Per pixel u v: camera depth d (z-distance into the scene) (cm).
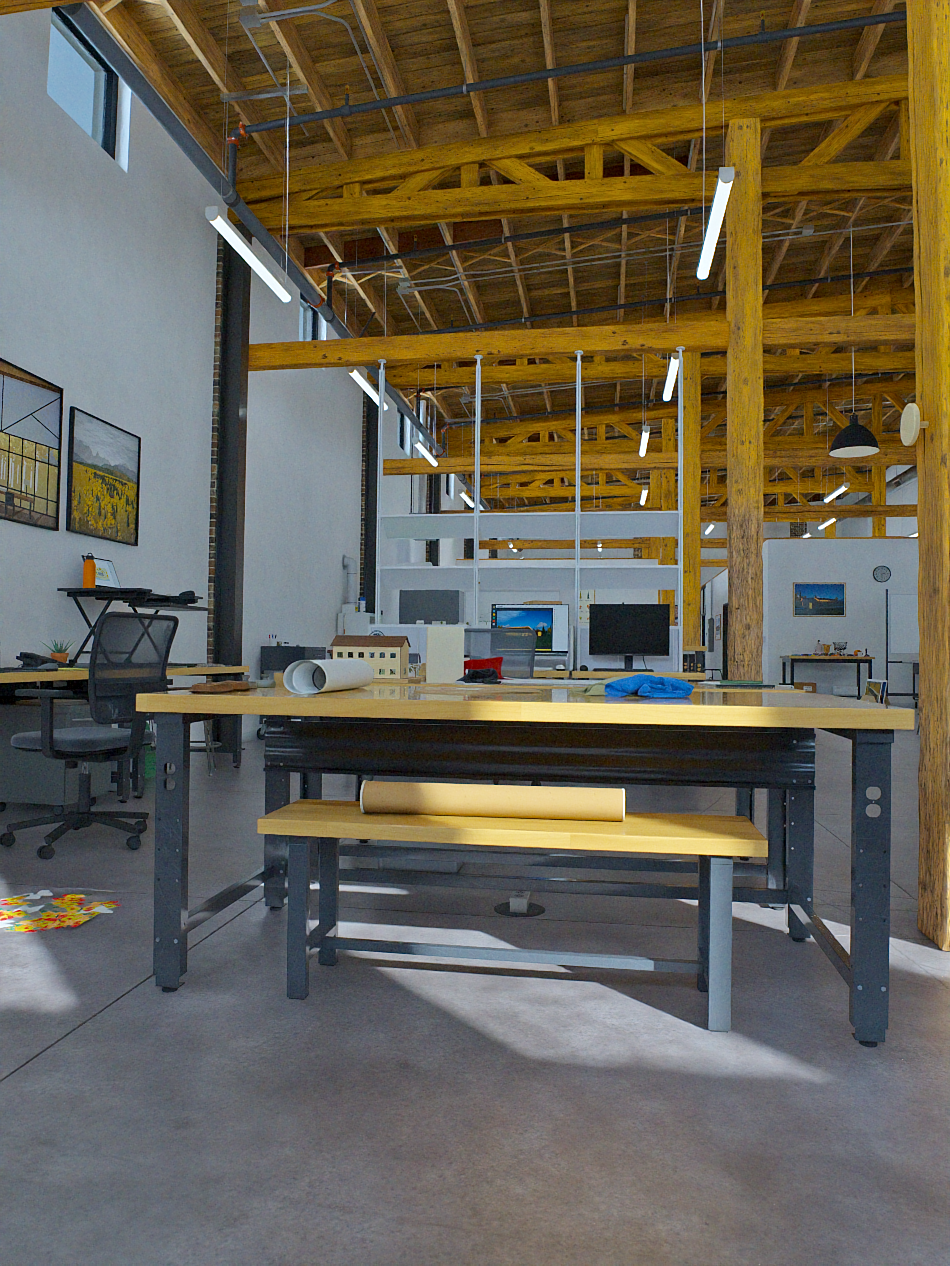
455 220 735.6
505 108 718.0
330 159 747.0
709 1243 121.2
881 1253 118.7
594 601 1869.2
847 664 1491.3
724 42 590.3
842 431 889.8
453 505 1885.0
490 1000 209.2
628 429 1568.4
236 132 647.9
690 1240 121.9
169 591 662.3
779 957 240.6
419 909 283.8
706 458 1125.1
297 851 208.9
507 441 1775.0
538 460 1160.8
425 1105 159.4
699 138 739.4
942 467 249.5
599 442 1571.6
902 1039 187.9
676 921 273.5
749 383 667.6
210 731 608.4
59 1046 179.9
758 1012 202.8
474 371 1175.7
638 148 701.4
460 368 1179.0
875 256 1012.4
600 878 326.1
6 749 435.6
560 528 714.2
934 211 253.4
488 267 1011.8
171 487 663.7
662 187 692.8
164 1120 152.2
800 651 1504.6
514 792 211.2
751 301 668.5
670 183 691.8
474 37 631.4
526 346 709.8
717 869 193.0
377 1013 200.6
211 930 258.8
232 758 678.0
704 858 216.1
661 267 1042.0
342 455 1093.5
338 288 1038.7
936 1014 201.2
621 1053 181.4
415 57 649.2
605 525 705.8
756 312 668.1
